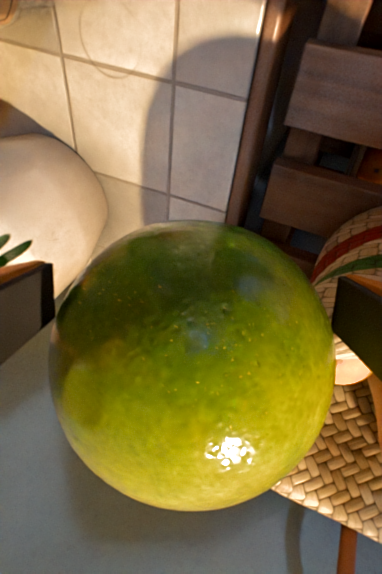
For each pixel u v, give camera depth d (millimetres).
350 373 222
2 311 66
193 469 66
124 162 349
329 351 78
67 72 310
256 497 356
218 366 63
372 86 252
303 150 316
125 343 66
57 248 316
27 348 446
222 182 323
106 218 397
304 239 636
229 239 77
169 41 264
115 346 66
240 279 69
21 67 324
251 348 65
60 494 345
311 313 76
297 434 71
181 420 63
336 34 256
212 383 63
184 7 246
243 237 80
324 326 79
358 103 261
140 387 64
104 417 67
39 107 345
